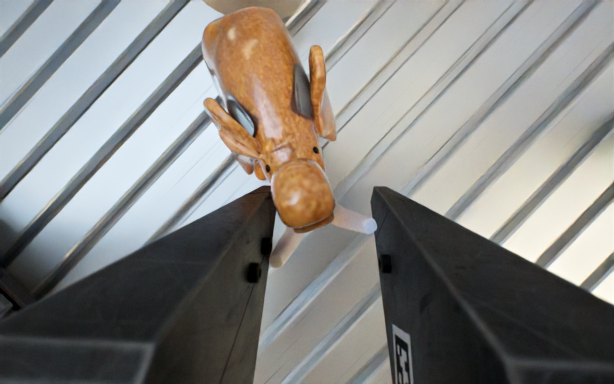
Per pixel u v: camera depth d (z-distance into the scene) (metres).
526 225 0.219
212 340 0.054
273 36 0.127
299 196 0.069
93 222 0.220
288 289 0.220
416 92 0.217
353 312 0.233
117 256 0.220
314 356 0.231
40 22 0.217
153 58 0.218
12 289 0.212
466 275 0.050
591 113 0.217
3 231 0.221
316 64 0.115
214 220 0.079
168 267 0.054
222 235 0.069
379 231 0.106
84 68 0.218
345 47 0.229
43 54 0.218
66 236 0.220
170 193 0.219
